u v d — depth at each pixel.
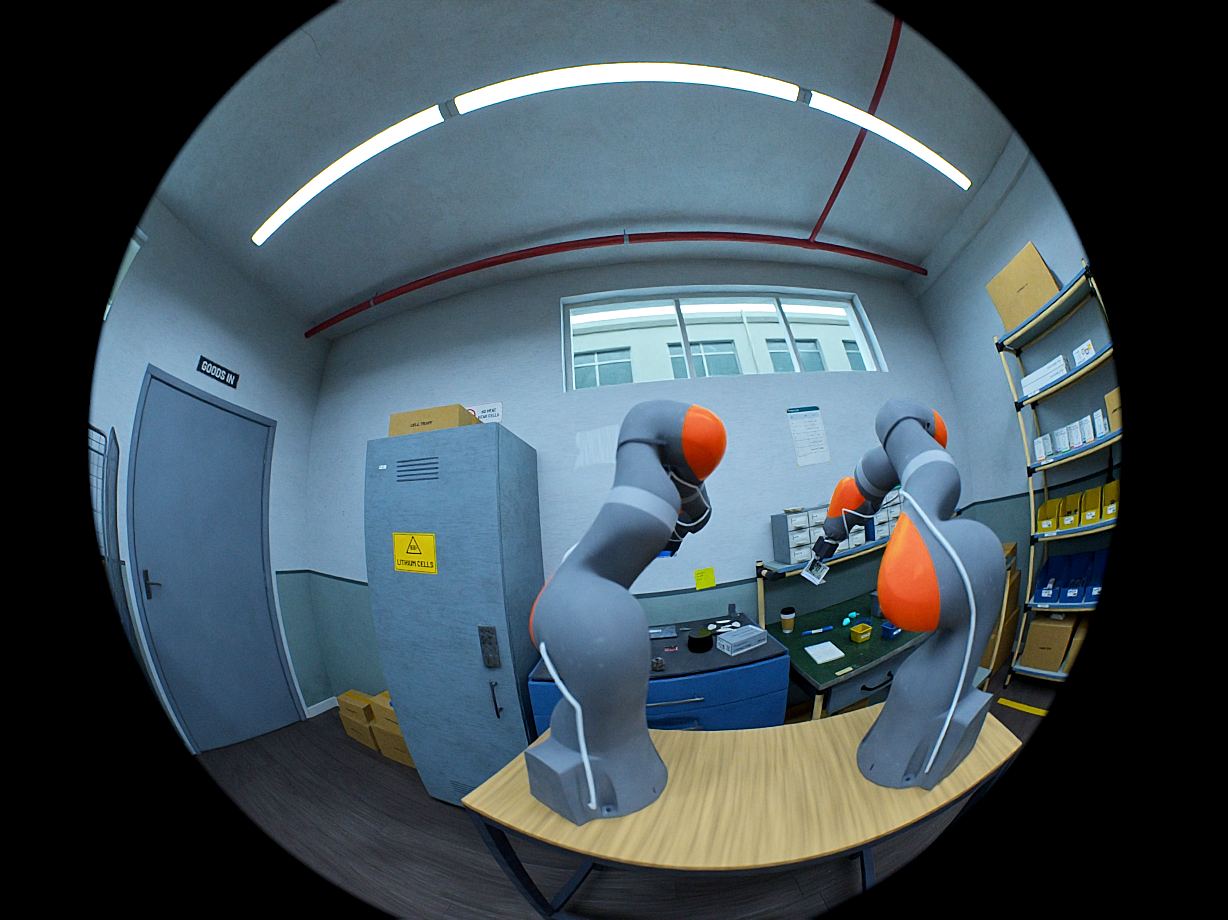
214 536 0.730
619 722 0.351
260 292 1.056
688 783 0.337
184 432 0.573
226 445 0.911
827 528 0.863
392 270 1.431
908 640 0.587
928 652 0.235
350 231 1.046
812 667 0.716
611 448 1.470
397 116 0.570
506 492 1.050
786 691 0.710
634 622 0.399
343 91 0.315
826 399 1.428
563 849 0.195
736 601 1.259
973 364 1.086
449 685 0.827
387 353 1.744
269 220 0.567
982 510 1.057
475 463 1.000
